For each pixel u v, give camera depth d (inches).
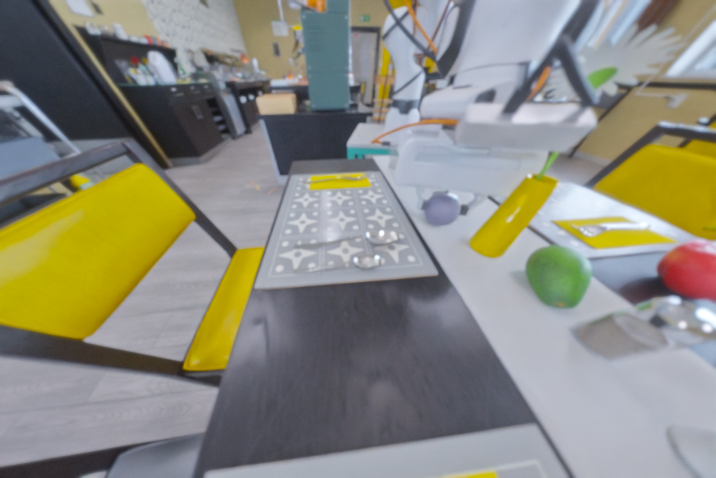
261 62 221.32
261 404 6.13
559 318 8.27
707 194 17.96
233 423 5.79
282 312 8.54
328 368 6.90
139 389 28.29
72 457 10.93
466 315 8.43
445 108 7.57
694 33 71.68
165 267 46.59
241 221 61.34
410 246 11.56
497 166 9.85
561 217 13.87
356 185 17.72
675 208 19.55
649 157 21.29
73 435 24.51
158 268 46.34
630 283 9.69
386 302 8.92
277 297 9.12
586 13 7.83
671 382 6.50
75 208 11.89
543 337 7.66
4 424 25.17
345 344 7.52
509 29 6.63
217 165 100.00
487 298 9.01
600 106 93.59
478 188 10.64
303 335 7.78
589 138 103.49
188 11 121.11
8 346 8.86
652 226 13.03
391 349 7.39
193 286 42.37
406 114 29.72
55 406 26.68
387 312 8.54
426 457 5.16
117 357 12.67
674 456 5.23
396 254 11.05
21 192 10.16
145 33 85.08
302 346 7.47
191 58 121.11
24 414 25.98
